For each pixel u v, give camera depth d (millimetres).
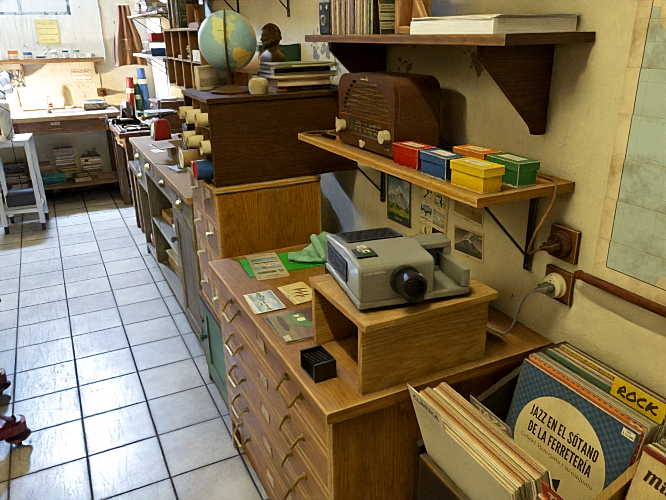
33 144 5220
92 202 6005
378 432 1407
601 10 1271
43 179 5838
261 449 1993
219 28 2067
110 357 3120
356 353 1530
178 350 3174
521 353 1521
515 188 1361
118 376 2945
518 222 1615
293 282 1969
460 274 1363
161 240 4122
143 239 4898
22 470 2326
